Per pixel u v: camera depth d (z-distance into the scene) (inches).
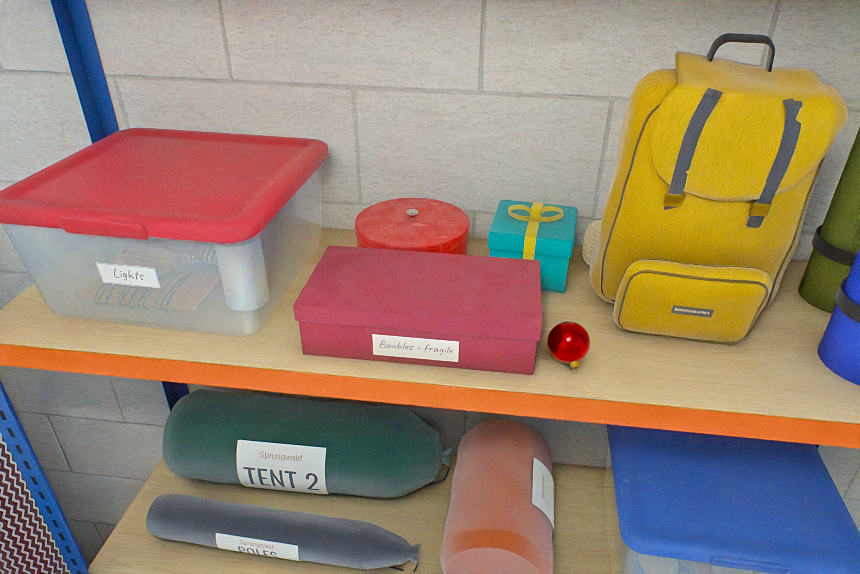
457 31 40.01
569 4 38.35
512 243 39.49
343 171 46.18
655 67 39.63
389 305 32.94
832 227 37.57
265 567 49.27
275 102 44.05
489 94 41.85
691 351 35.48
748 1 37.04
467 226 41.26
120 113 46.01
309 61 42.22
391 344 33.58
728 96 28.58
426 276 35.57
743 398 32.10
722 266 33.59
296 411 52.99
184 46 42.77
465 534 43.37
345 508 54.19
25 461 40.61
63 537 44.76
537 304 33.19
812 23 37.22
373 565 47.65
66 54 42.52
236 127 45.42
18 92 46.16
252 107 44.46
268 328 36.91
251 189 35.54
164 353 34.74
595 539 51.82
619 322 36.44
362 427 51.64
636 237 34.43
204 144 42.11
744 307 33.64
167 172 37.64
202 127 45.76
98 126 46.34
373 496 52.58
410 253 37.91
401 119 43.53
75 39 43.24
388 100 42.94
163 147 41.49
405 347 33.56
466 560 43.42
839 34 37.34
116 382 61.14
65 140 47.77
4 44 44.34
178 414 52.77
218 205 33.60
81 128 47.06
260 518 48.98
